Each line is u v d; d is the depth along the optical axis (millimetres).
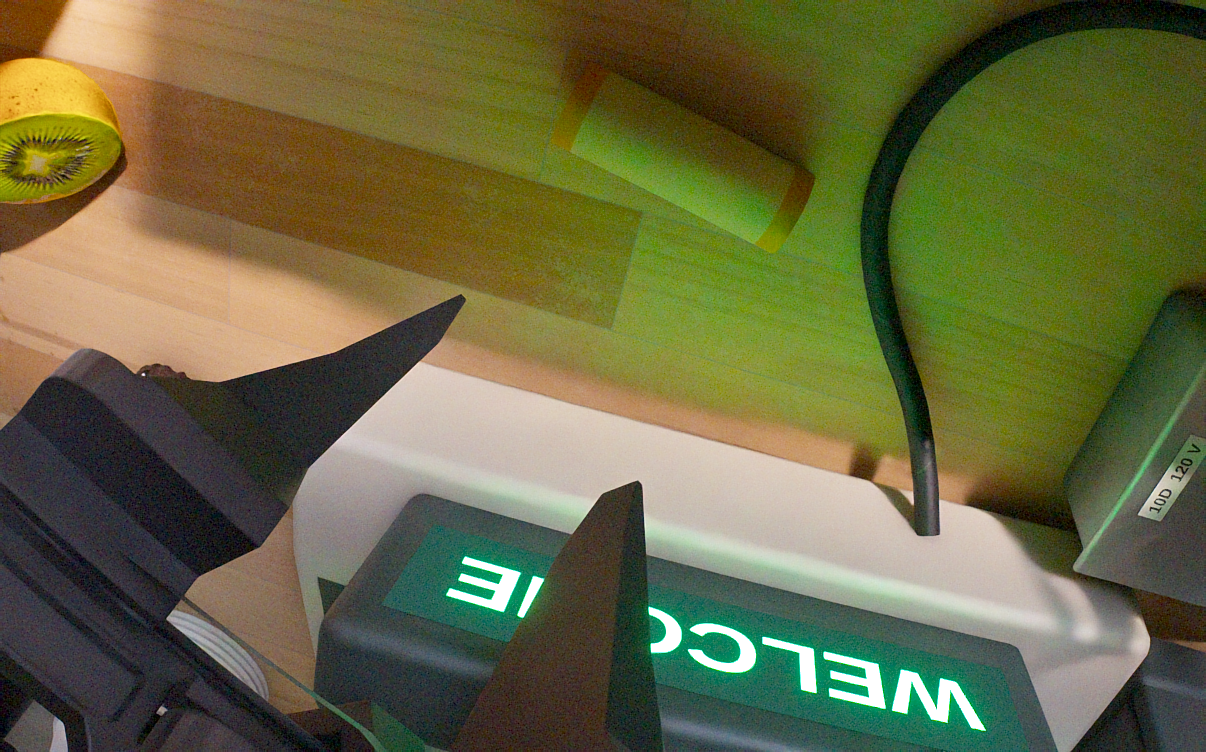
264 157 296
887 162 256
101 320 343
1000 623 268
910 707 231
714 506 282
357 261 310
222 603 415
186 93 289
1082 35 236
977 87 248
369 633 215
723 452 305
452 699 215
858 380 301
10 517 100
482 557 253
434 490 277
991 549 289
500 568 250
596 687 152
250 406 121
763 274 288
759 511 284
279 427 123
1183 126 242
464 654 216
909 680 243
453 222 297
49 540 101
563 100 271
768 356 302
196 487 96
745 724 214
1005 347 286
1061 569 287
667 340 305
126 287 333
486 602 235
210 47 280
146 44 282
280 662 430
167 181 307
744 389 310
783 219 252
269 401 124
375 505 284
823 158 267
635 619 165
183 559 108
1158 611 328
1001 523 302
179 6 274
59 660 104
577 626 167
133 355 349
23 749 1356
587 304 304
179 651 113
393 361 149
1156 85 238
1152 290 268
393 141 286
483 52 267
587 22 258
